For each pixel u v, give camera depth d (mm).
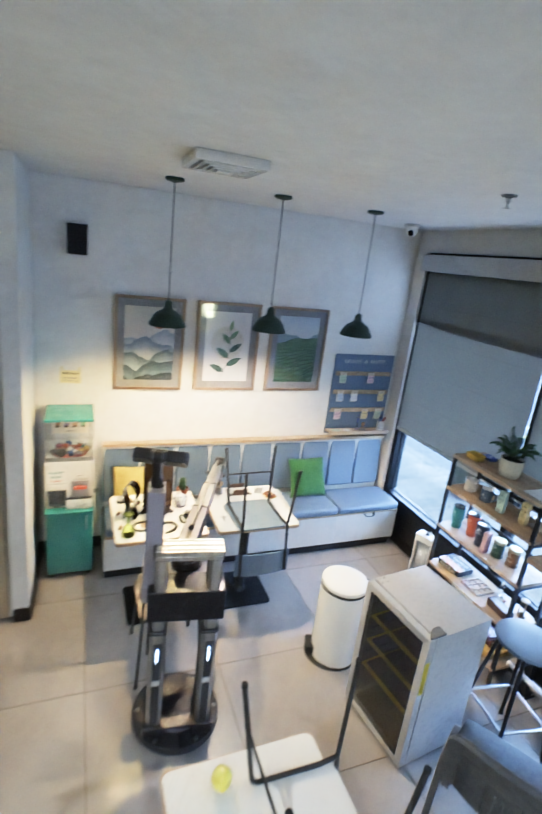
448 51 832
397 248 4230
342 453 4622
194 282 3712
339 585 3021
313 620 3535
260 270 3864
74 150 2213
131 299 3575
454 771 1944
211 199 3569
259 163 1922
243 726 2680
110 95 1308
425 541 3812
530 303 3243
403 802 2387
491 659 3188
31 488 3338
